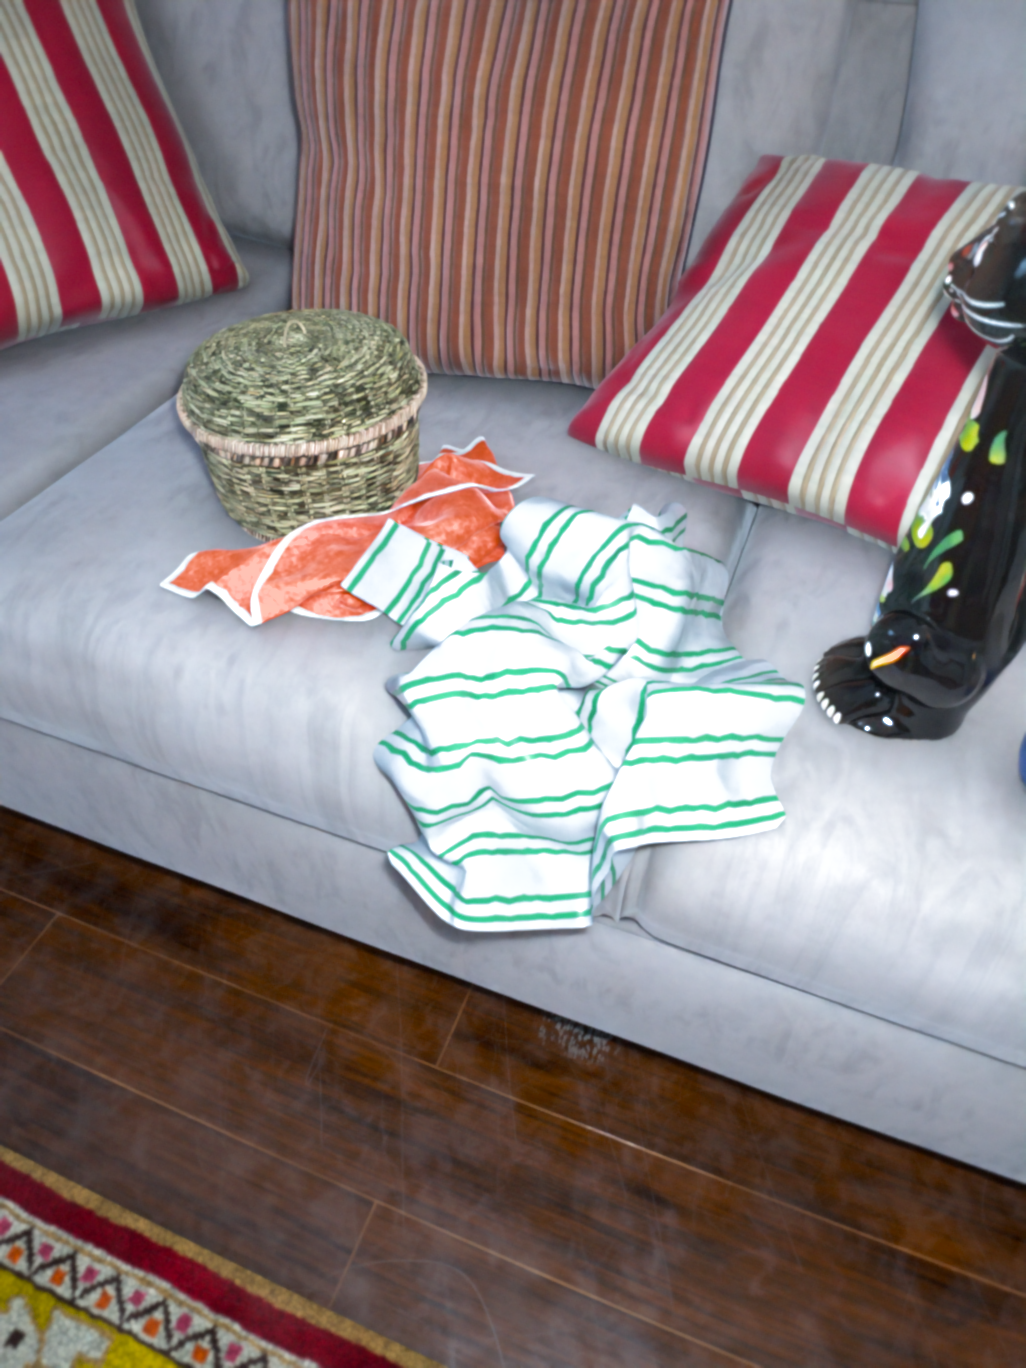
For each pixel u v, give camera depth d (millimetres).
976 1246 759
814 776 519
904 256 676
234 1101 843
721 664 590
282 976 933
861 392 648
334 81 739
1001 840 488
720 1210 780
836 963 517
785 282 706
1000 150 775
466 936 690
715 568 593
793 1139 822
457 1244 760
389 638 594
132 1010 905
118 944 956
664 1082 859
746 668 538
